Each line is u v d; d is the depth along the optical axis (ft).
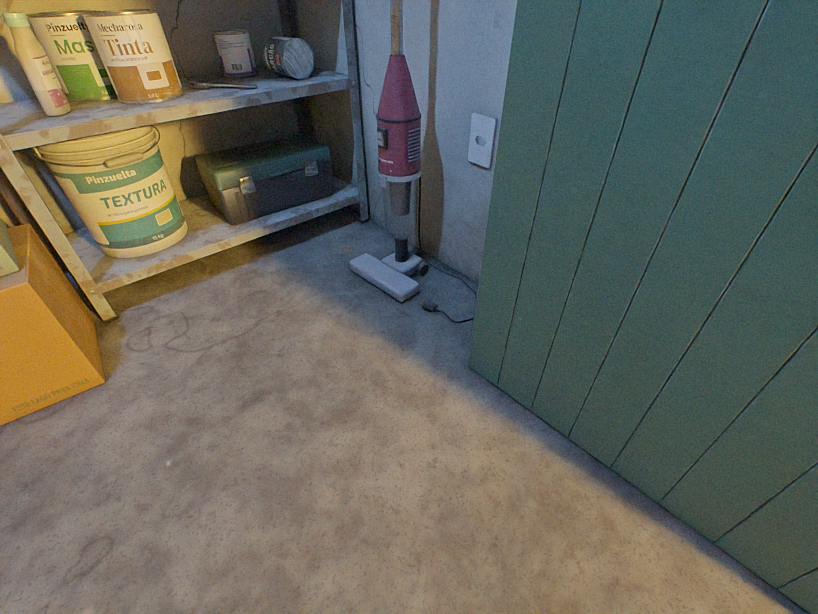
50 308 2.621
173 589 2.017
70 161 3.088
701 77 1.319
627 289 1.855
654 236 1.660
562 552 2.133
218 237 4.015
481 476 2.468
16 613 1.935
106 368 3.189
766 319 1.488
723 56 1.256
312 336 3.455
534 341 2.465
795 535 1.765
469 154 3.355
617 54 1.469
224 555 2.138
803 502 1.677
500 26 2.697
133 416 2.833
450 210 3.881
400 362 3.211
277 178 4.215
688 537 2.180
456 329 3.505
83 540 2.197
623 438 2.273
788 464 1.656
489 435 2.690
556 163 1.841
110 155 3.174
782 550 1.843
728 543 2.051
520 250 2.229
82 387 2.980
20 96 3.444
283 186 4.308
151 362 3.236
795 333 1.438
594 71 1.552
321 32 4.240
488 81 2.952
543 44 1.649
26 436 2.710
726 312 1.581
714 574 2.040
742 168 1.345
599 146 1.665
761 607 1.926
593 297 2.012
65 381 2.882
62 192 3.963
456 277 4.101
